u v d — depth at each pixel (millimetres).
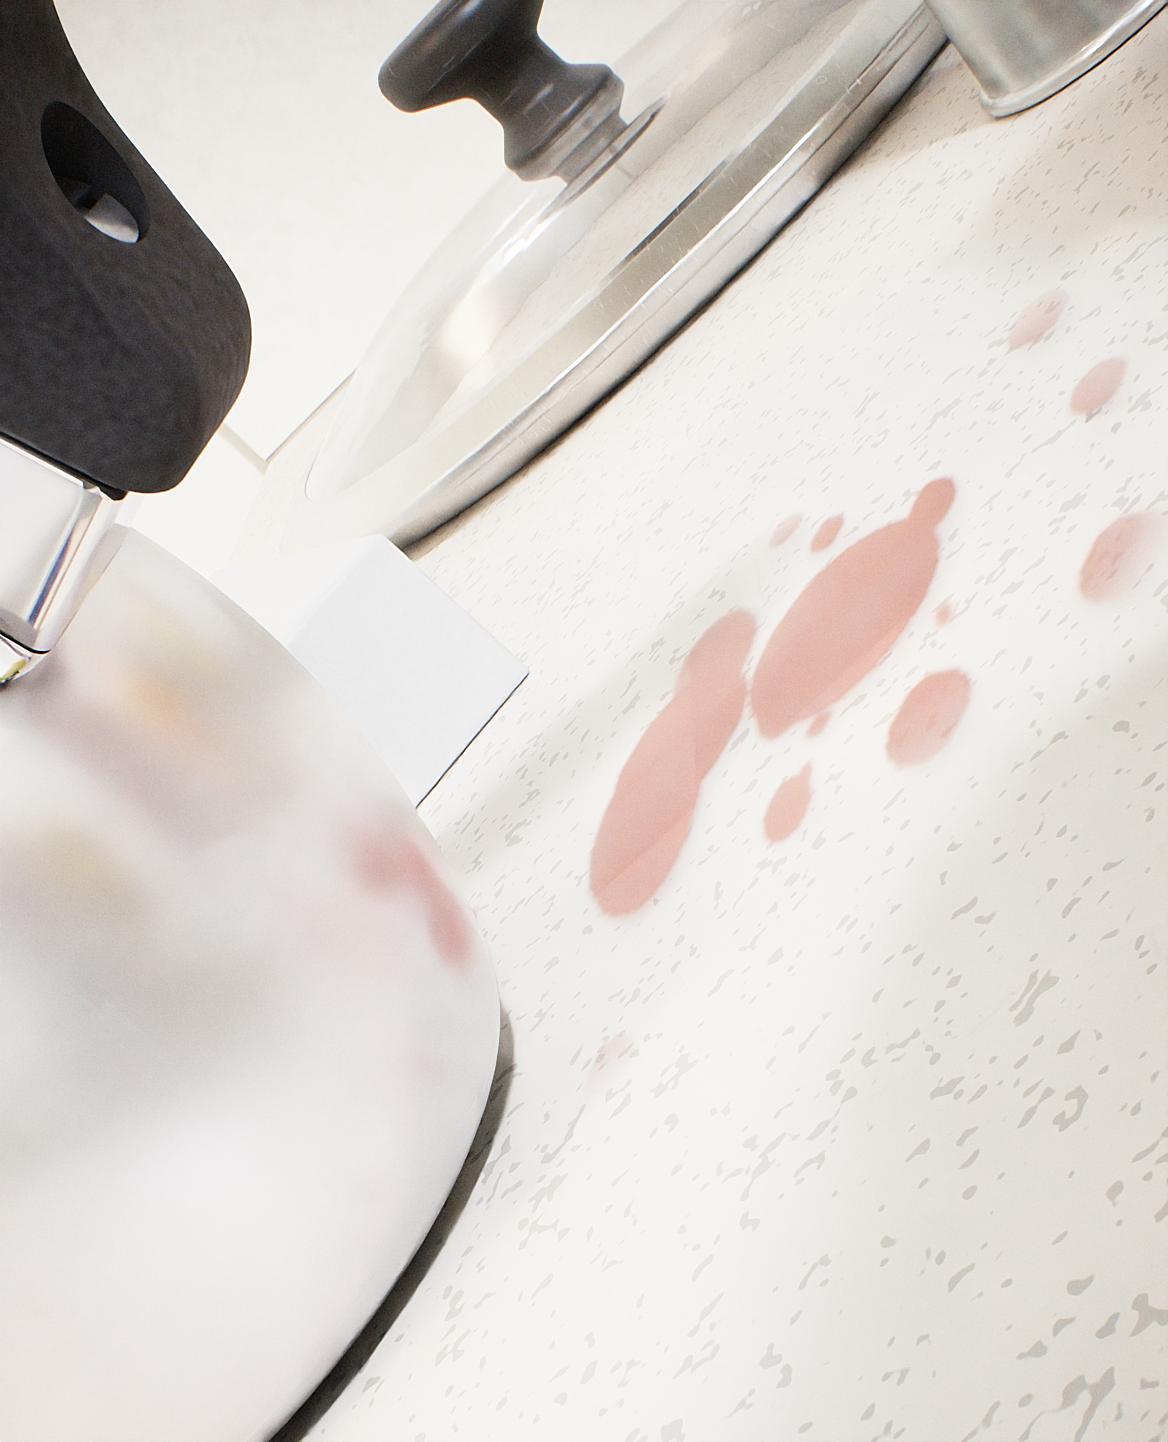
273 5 620
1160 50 310
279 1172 205
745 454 324
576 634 325
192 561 694
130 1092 197
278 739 214
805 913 213
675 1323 182
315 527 455
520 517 396
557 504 383
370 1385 216
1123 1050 162
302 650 319
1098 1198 153
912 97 396
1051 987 174
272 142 636
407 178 640
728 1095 201
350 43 625
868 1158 177
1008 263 295
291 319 657
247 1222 204
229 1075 201
